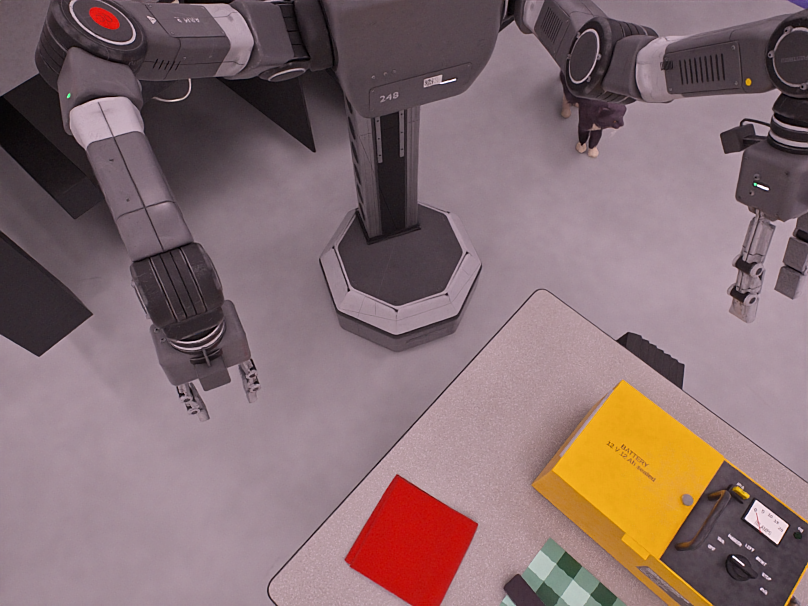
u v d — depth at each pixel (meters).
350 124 1.391
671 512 0.807
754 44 0.497
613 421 0.864
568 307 1.131
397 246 1.755
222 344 0.623
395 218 1.699
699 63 0.562
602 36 0.697
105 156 0.557
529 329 1.110
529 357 1.085
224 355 0.639
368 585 0.914
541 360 1.082
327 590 0.911
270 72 0.882
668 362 1.784
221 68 0.796
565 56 0.783
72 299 1.512
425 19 0.879
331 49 0.885
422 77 0.982
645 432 0.856
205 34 0.729
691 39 0.575
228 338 0.625
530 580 0.916
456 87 1.046
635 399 0.879
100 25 0.602
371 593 0.909
